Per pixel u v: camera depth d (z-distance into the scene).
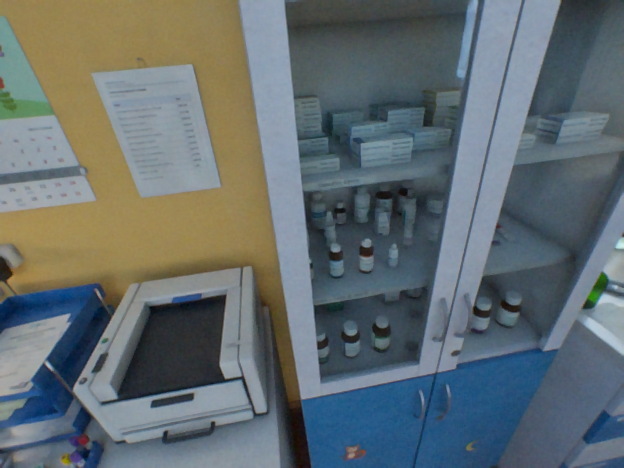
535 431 1.006
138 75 0.713
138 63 0.708
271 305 1.158
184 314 0.837
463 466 1.115
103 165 0.813
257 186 0.911
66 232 0.891
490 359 0.798
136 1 0.656
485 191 0.512
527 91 0.436
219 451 0.701
